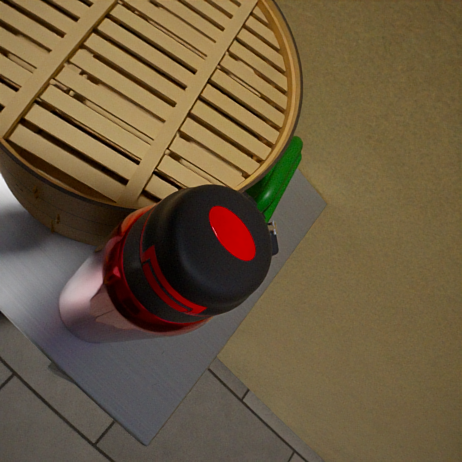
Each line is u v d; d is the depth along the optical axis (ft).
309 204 1.808
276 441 4.276
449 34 1.119
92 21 0.849
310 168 1.810
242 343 3.570
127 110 0.863
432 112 1.312
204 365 1.318
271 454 4.194
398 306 2.041
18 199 1.101
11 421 3.048
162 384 1.226
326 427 3.750
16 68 0.779
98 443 3.354
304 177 1.844
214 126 0.945
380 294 2.067
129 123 0.859
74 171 0.791
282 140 0.987
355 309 2.276
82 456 3.248
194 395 3.964
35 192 0.792
